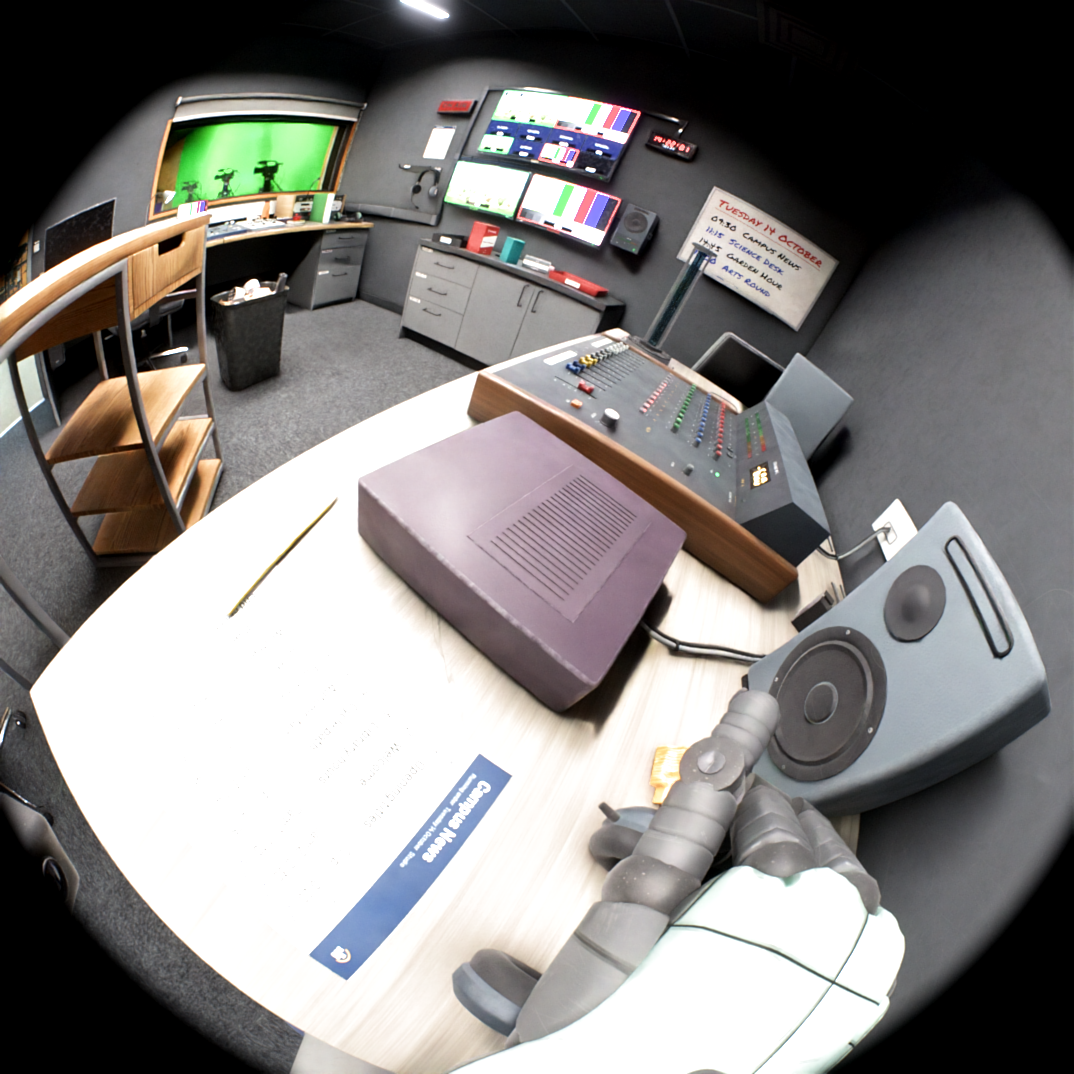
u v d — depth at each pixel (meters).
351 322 2.275
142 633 0.180
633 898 0.051
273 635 0.239
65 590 0.522
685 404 0.672
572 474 0.378
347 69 0.879
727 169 1.184
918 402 0.570
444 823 0.203
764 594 0.461
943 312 0.478
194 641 0.203
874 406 0.786
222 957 0.060
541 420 0.467
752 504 0.458
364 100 1.314
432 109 1.367
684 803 0.069
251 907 0.105
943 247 0.437
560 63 0.948
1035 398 0.190
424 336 2.261
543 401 0.463
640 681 0.334
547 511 0.329
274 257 1.977
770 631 0.447
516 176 1.591
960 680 0.127
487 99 1.258
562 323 1.820
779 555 0.435
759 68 0.511
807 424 0.871
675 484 0.442
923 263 0.571
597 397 0.553
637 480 0.457
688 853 0.058
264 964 0.075
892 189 0.728
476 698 0.274
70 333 0.227
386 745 0.225
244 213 1.436
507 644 0.266
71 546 0.602
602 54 0.830
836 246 1.177
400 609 0.300
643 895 0.051
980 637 0.122
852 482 0.783
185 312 1.623
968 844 0.107
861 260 1.143
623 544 0.336
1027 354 0.193
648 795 0.260
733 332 1.787
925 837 0.172
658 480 0.445
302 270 2.047
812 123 0.710
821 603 0.434
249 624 0.235
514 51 0.909
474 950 0.143
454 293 1.938
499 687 0.287
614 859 0.197
